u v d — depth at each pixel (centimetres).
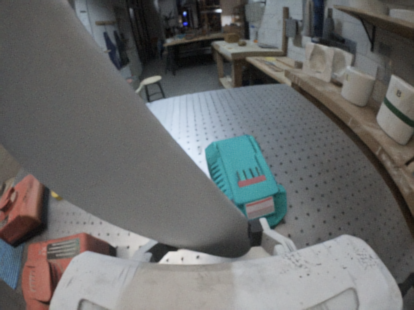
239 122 45.6
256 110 49.7
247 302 5.2
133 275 6.7
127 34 333.7
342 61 53.9
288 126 42.3
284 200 21.0
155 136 5.2
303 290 5.0
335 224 21.6
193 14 746.2
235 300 5.4
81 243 15.4
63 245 14.6
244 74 226.7
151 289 6.0
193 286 6.3
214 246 9.4
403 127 22.7
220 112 50.6
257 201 19.2
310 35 88.3
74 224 25.5
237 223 11.0
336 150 34.3
